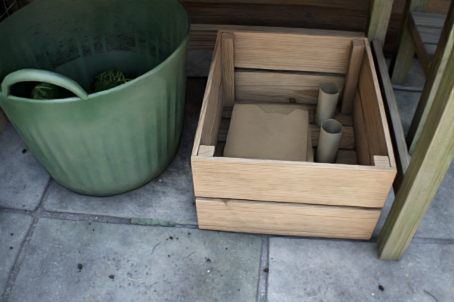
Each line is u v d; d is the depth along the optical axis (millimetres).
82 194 916
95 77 1004
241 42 969
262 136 965
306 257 804
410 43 1048
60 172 838
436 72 805
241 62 1008
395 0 1119
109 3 949
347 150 979
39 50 937
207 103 795
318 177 704
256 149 939
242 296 756
